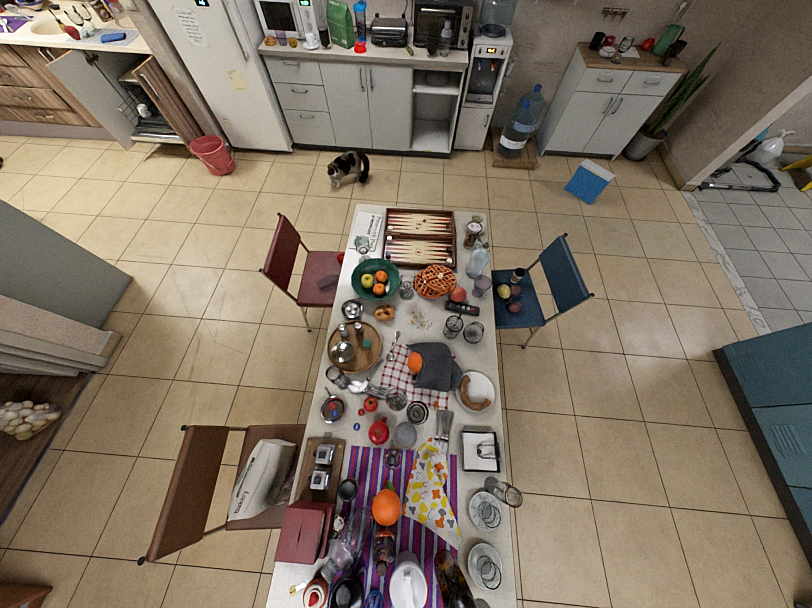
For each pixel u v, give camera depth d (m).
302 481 0.992
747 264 2.408
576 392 1.879
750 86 2.291
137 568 1.430
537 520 1.553
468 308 1.315
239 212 2.572
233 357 1.944
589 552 1.494
